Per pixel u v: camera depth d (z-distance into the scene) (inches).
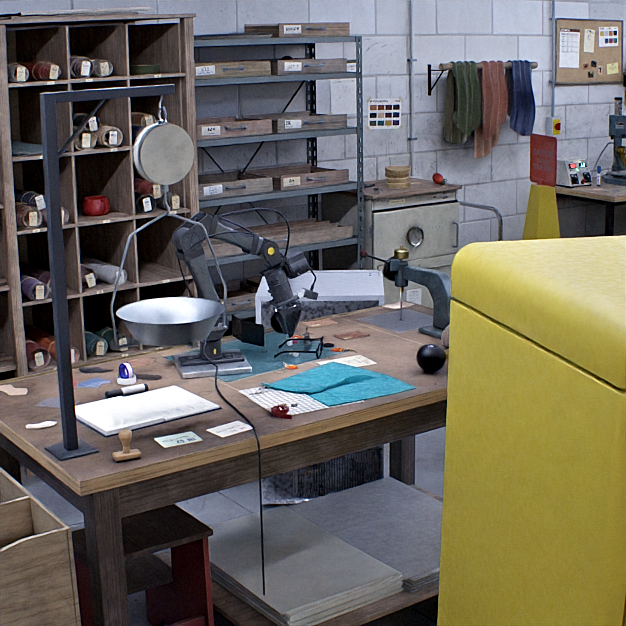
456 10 252.33
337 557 133.93
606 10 282.29
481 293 102.64
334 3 232.41
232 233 127.18
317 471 171.62
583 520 86.95
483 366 103.30
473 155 263.91
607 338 82.08
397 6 242.28
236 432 109.24
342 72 216.83
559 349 89.19
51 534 96.54
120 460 101.96
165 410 115.02
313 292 132.77
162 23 192.61
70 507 174.25
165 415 113.52
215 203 205.09
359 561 132.78
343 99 238.48
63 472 100.61
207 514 171.52
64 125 180.95
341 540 138.46
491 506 103.46
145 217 190.22
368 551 137.58
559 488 90.54
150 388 123.18
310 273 179.70
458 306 107.84
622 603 85.07
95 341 190.32
